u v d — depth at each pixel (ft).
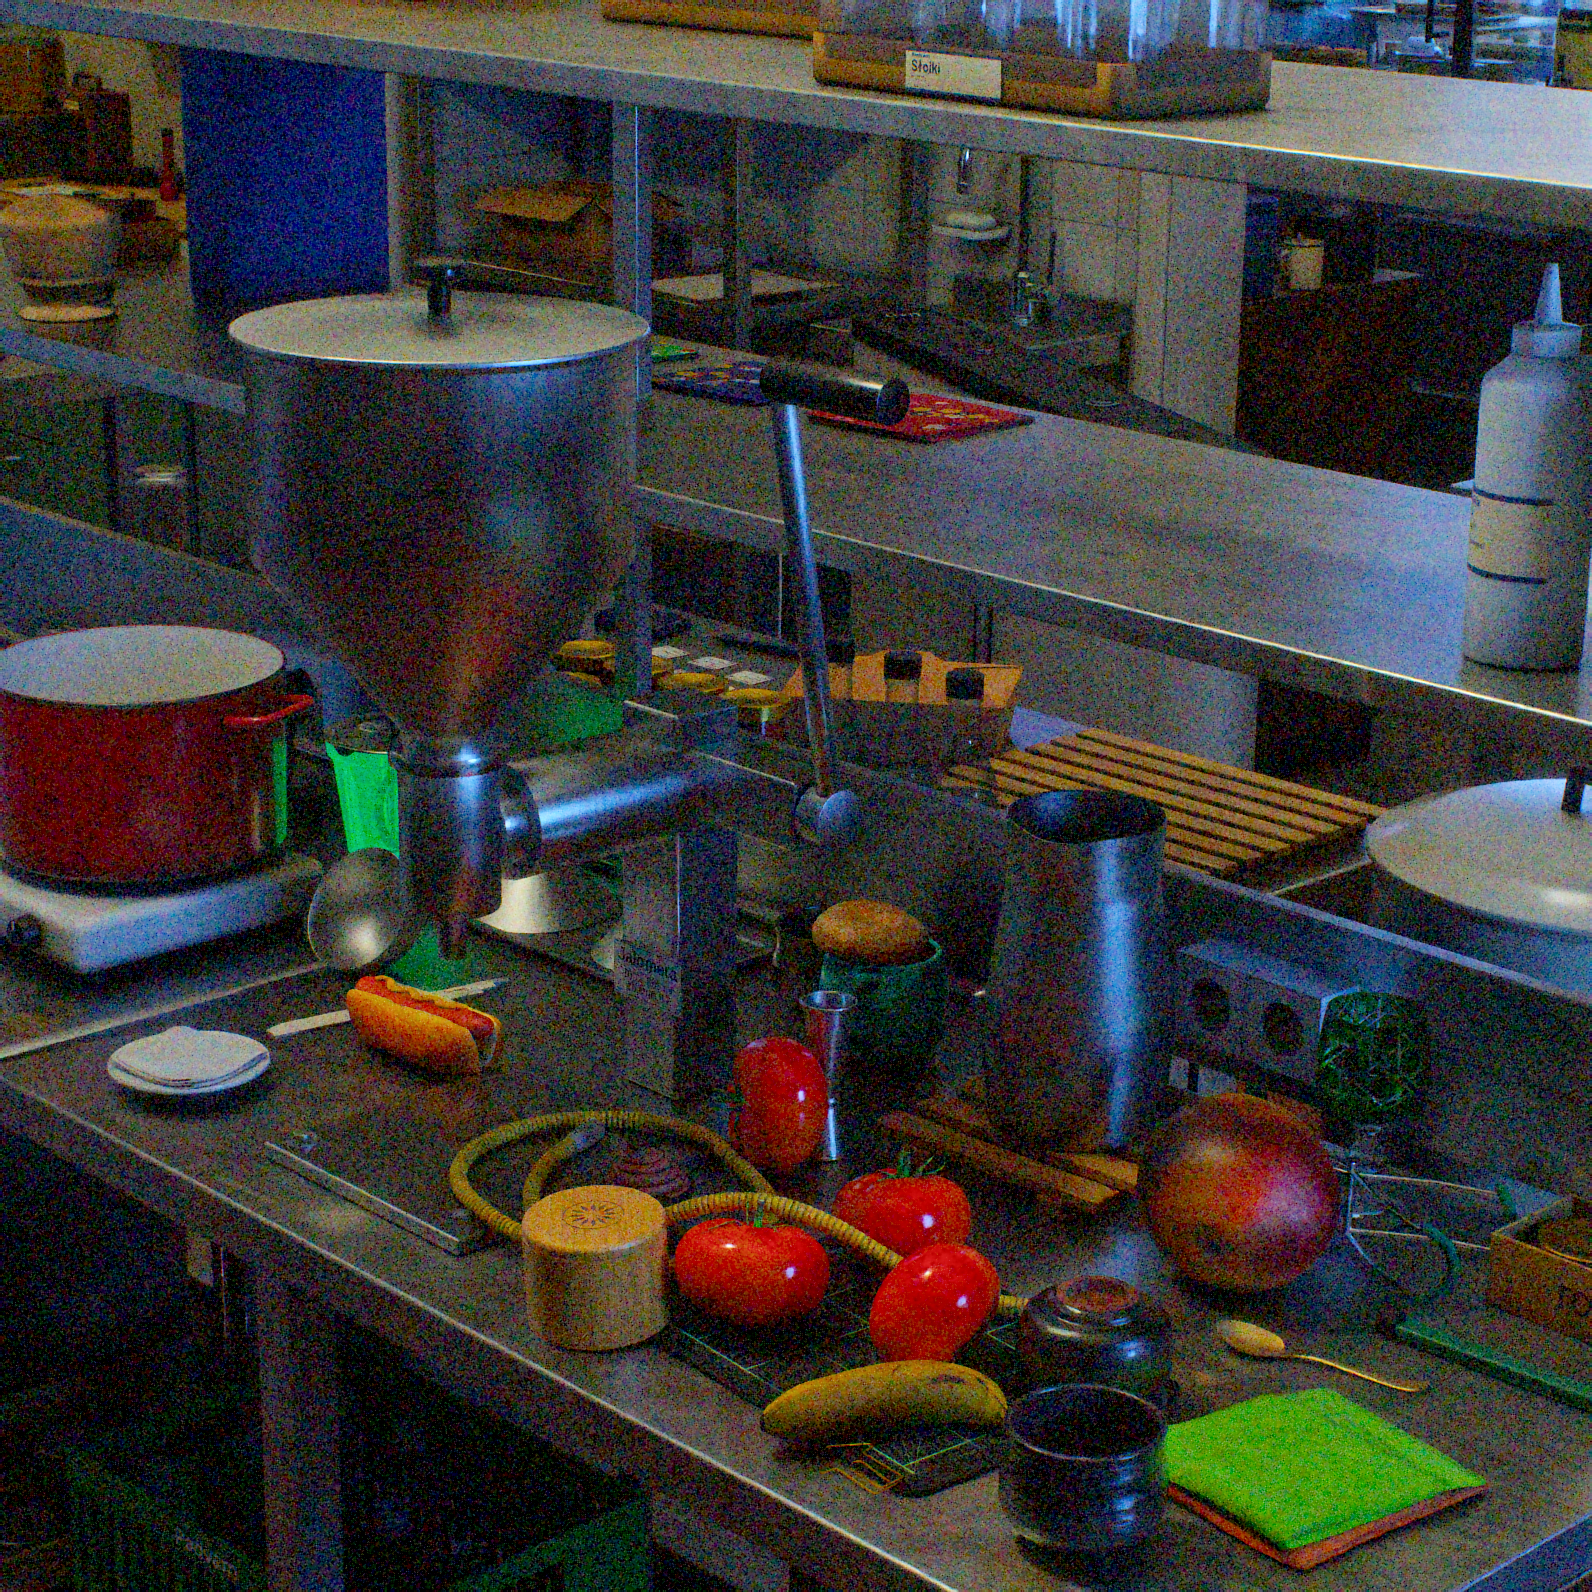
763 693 10.240
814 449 8.654
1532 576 6.615
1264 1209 6.930
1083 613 7.230
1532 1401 6.704
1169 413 14.312
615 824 7.616
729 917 7.987
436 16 9.320
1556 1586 6.261
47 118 24.882
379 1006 8.320
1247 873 9.788
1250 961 7.914
